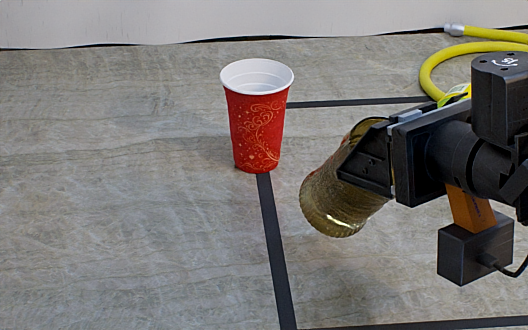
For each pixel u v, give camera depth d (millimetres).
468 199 1314
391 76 1862
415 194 1330
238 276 1488
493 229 1321
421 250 1530
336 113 1779
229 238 1546
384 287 1474
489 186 1259
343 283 1479
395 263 1510
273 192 1624
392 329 1415
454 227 1324
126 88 1829
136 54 1908
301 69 1876
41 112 1774
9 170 1659
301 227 1565
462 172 1277
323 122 1760
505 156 1247
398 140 1302
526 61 1235
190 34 1937
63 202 1603
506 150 1251
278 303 1449
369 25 1954
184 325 1418
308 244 1538
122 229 1559
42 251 1523
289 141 1720
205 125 1751
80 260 1509
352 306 1446
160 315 1431
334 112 1781
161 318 1427
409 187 1311
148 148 1704
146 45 1931
